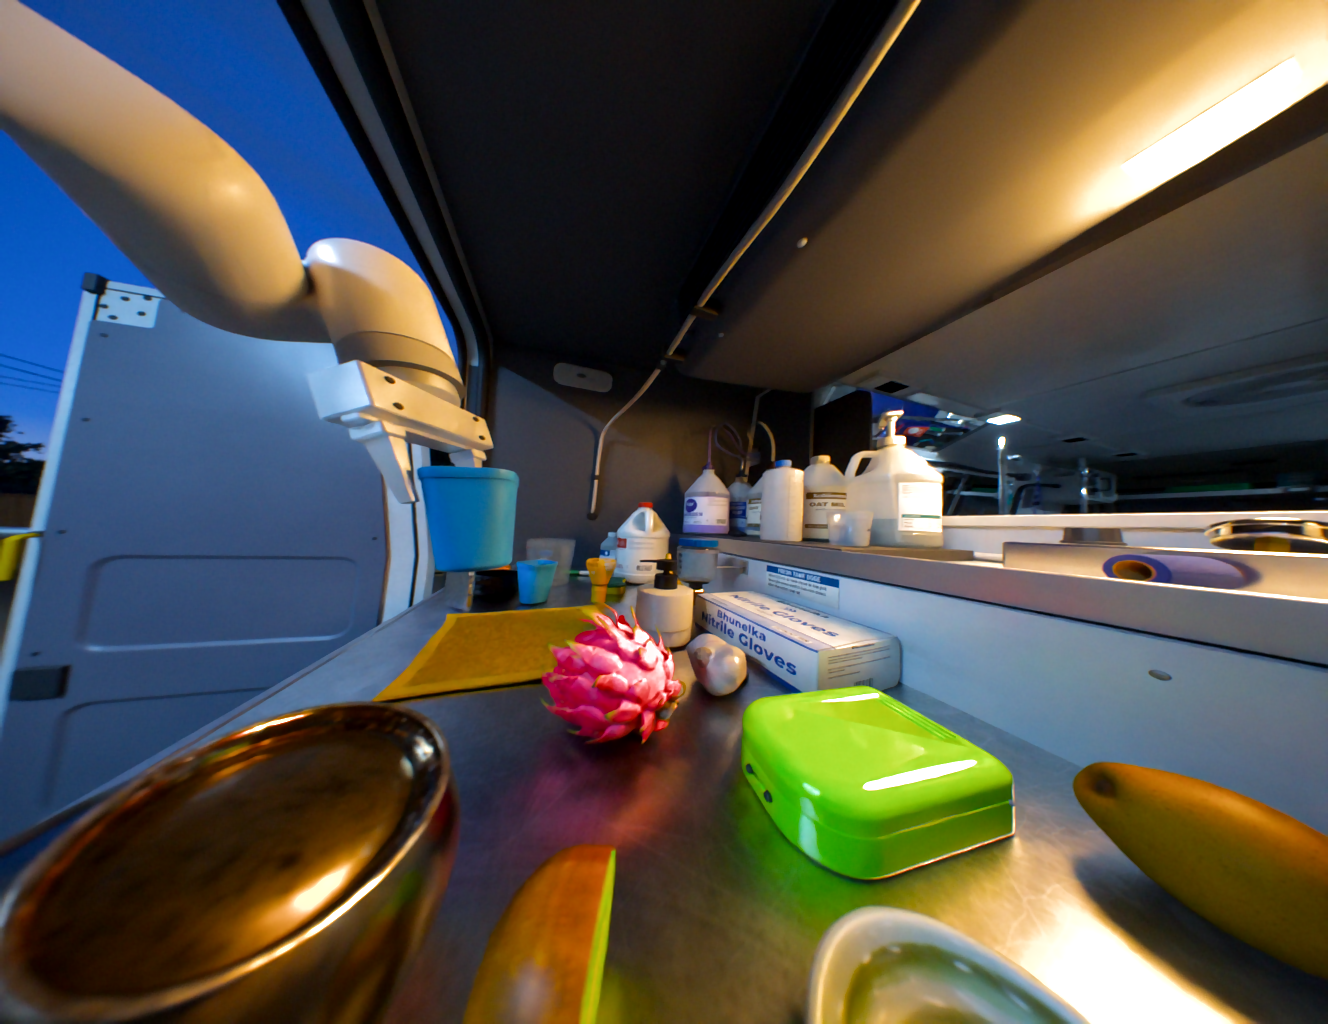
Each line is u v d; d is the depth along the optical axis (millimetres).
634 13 304
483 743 194
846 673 259
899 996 89
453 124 395
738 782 172
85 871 63
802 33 312
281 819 79
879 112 257
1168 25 205
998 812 144
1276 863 103
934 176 294
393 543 878
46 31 113
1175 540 355
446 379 229
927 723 182
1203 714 160
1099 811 133
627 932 107
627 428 1018
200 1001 55
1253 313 660
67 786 684
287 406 819
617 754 189
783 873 127
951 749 161
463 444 258
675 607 356
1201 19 202
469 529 199
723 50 325
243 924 63
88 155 118
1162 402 1031
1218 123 259
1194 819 116
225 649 760
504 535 216
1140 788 128
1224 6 197
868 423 769
